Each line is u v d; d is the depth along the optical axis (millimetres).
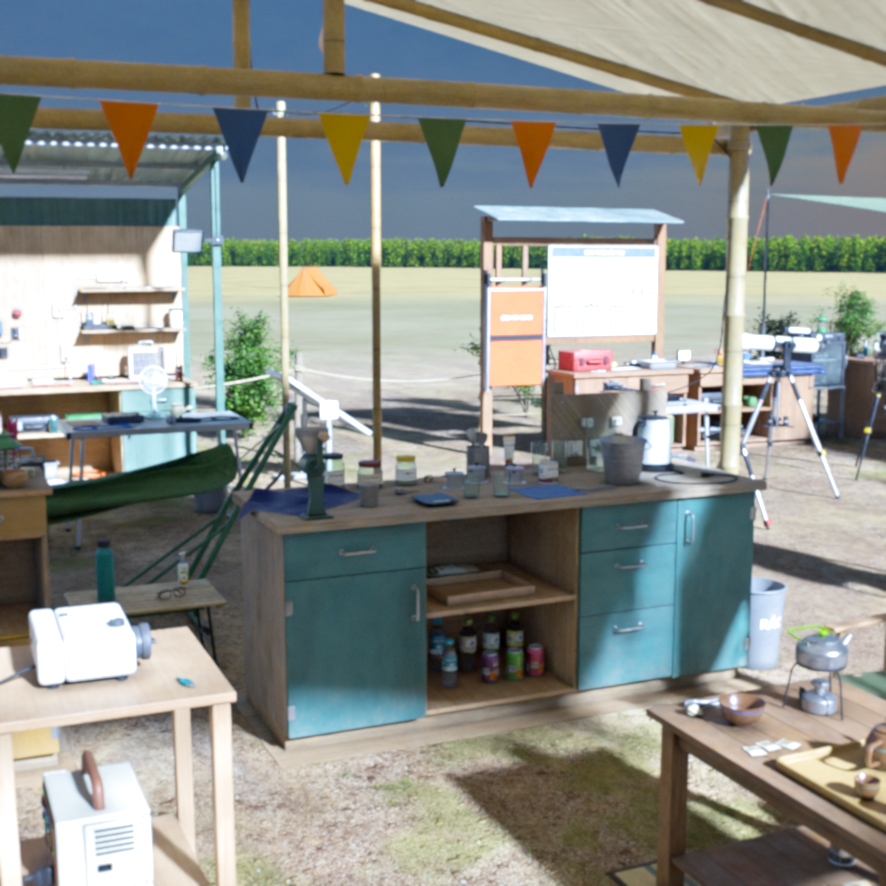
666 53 4616
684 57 4617
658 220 10948
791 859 3305
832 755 2993
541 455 11004
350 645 4319
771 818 3815
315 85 3408
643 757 4296
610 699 4860
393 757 4301
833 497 9036
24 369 9264
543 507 4518
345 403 15026
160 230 9526
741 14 3860
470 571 4979
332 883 3420
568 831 3736
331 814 3853
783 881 3187
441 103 3583
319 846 3639
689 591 4877
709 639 4951
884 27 3857
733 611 4980
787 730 3177
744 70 4658
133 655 2269
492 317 10664
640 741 4441
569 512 4693
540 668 4861
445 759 4283
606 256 11121
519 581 4787
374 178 6437
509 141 4835
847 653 3257
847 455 10997
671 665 4892
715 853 3342
